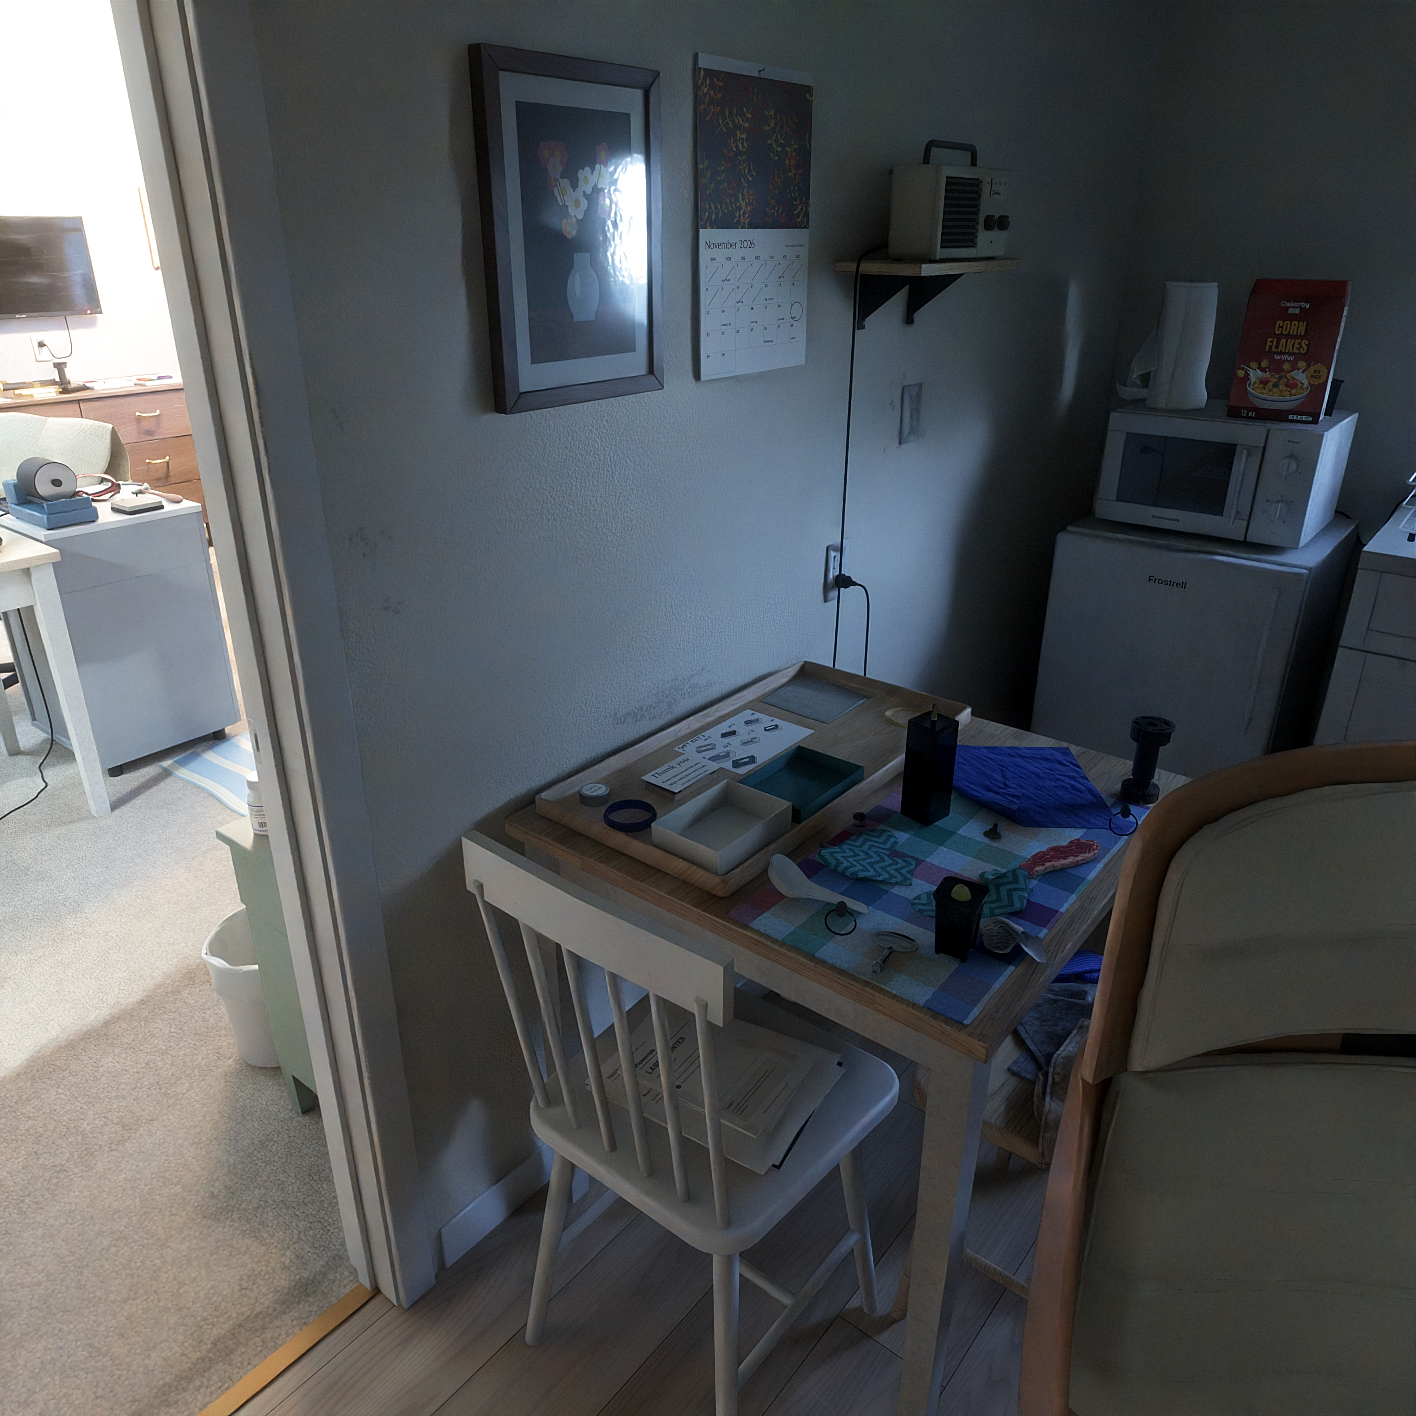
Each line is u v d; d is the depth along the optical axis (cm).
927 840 148.8
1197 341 248.0
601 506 155.6
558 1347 159.8
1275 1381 94.4
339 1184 164.5
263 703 127.1
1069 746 176.5
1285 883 78.9
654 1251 174.8
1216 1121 87.4
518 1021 134.0
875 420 208.9
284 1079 209.8
